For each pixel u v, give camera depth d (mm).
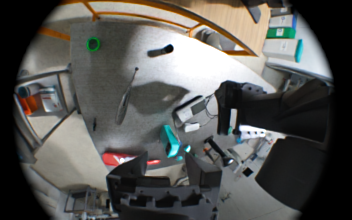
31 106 370
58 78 459
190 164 120
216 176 79
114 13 487
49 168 1003
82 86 184
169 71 254
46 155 882
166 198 57
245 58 1357
